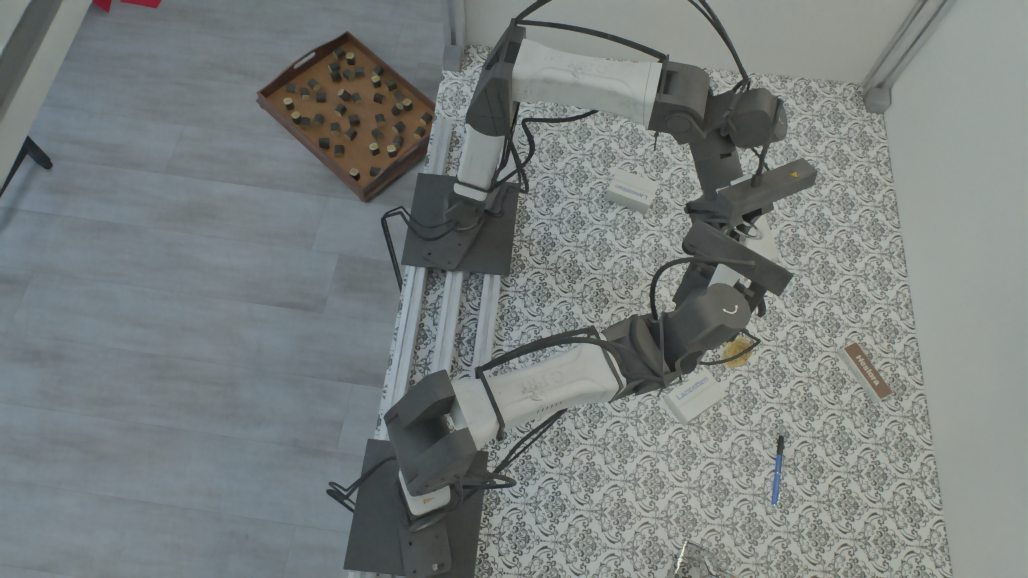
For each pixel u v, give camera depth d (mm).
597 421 1209
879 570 1122
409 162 2253
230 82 2401
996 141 1126
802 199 1412
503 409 718
